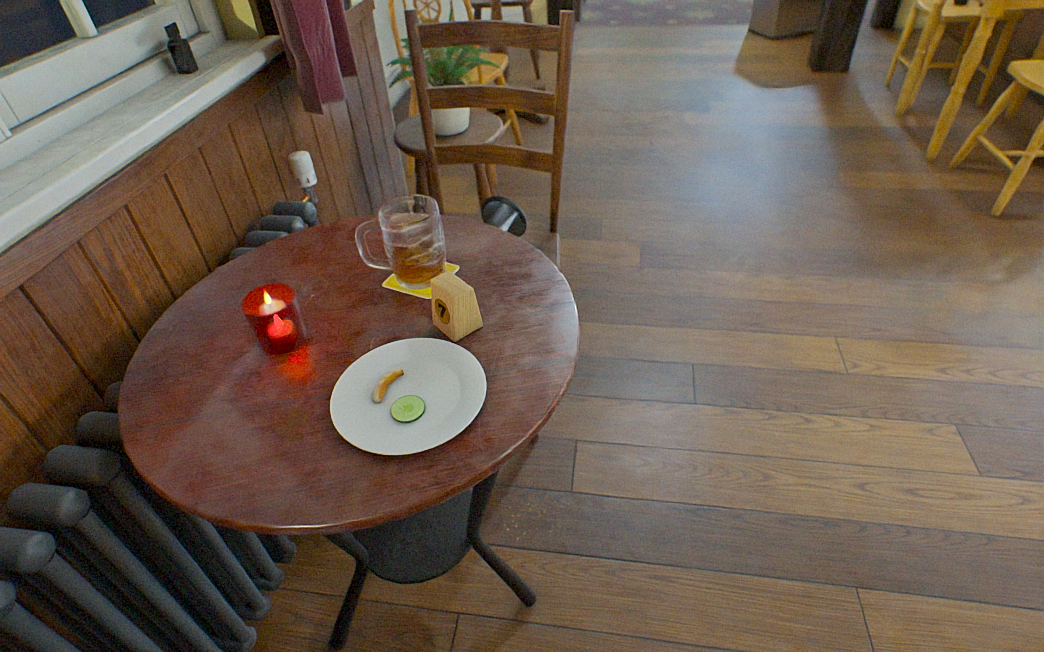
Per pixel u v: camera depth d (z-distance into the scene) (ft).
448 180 9.274
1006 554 4.390
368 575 4.508
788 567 4.394
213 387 2.667
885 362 5.906
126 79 3.351
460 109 5.759
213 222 3.802
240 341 2.896
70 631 2.949
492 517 4.830
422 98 4.851
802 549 4.493
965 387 5.612
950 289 6.704
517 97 4.717
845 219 7.896
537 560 4.534
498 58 8.950
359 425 2.426
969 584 4.239
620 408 5.632
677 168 9.207
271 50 4.084
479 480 2.284
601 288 7.031
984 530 4.537
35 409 2.695
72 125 3.040
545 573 4.454
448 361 2.685
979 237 7.435
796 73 12.059
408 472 2.272
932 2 10.071
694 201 8.433
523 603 4.236
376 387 2.535
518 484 5.055
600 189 8.823
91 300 2.947
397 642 4.130
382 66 6.294
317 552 4.670
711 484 4.960
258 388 2.648
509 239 3.461
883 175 8.736
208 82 3.506
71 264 2.827
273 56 4.114
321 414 2.512
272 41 4.106
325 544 4.719
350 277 3.254
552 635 4.116
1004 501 4.711
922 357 5.932
